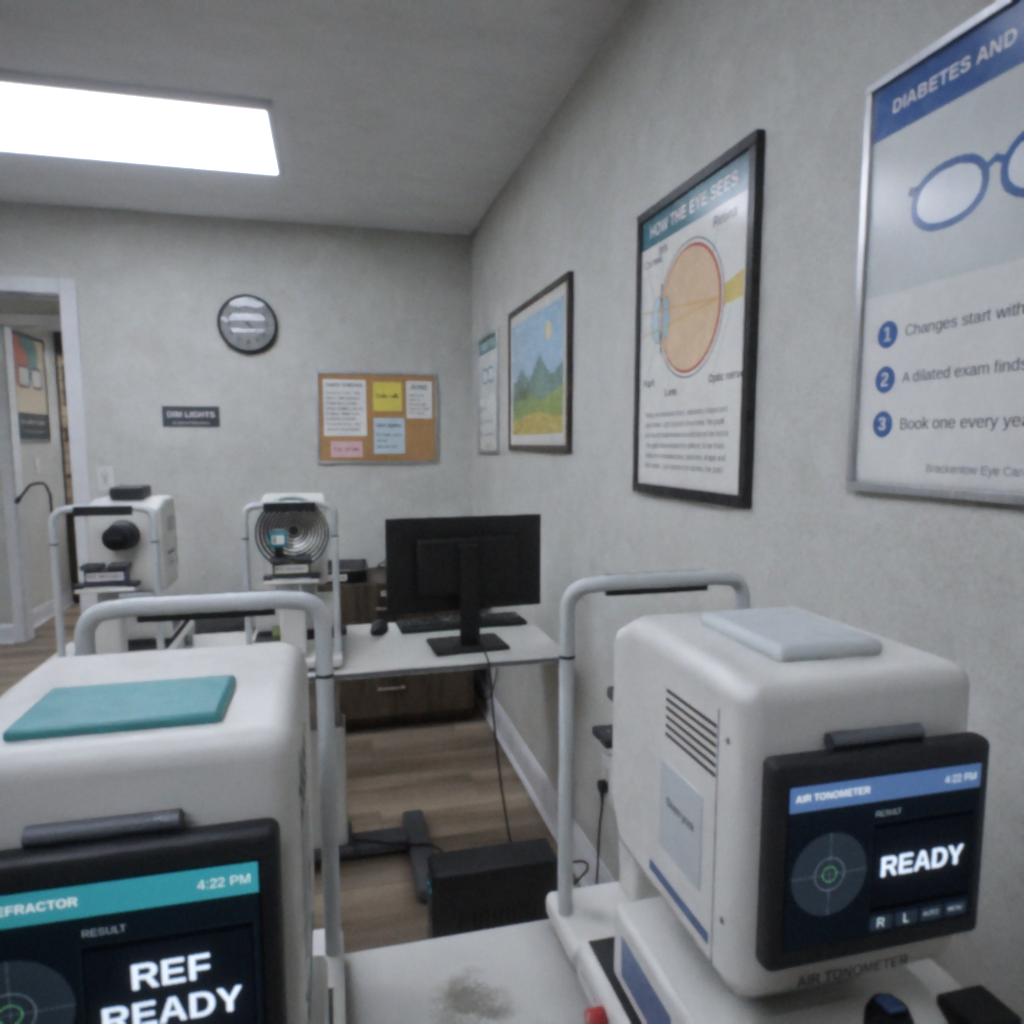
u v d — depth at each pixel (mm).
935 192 892
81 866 392
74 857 392
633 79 1757
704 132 1440
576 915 895
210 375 3496
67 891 391
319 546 2098
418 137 2541
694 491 1483
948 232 875
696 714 584
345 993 821
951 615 896
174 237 3393
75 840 400
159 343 3426
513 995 818
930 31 902
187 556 3559
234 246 3461
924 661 571
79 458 3379
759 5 1249
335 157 2719
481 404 3568
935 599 919
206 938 412
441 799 2763
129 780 416
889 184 964
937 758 532
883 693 544
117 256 3343
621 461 1896
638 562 1808
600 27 1870
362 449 3702
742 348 1298
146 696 472
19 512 4896
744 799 528
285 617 1951
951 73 864
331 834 808
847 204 1053
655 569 1714
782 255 1206
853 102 1036
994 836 846
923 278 913
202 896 409
